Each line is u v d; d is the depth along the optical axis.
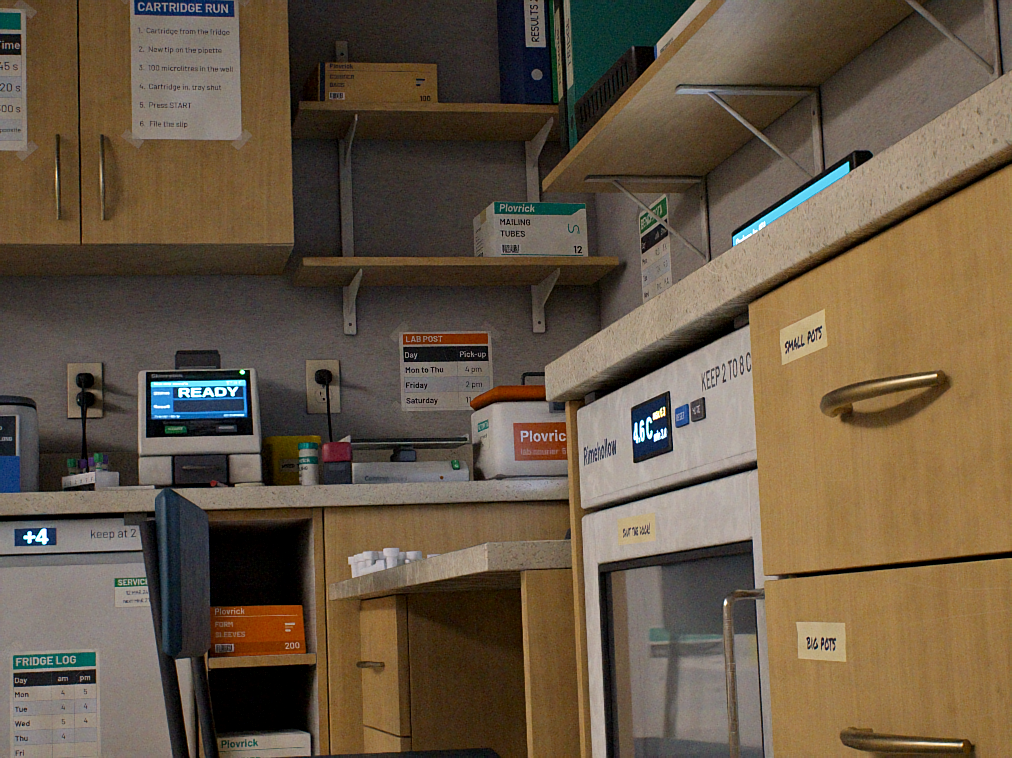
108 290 4.078
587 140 3.254
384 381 4.169
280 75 3.873
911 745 1.059
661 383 1.658
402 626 3.010
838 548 1.228
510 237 4.034
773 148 2.931
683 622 1.634
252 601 4.034
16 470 3.443
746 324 1.449
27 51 3.779
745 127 3.177
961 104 1.012
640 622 1.767
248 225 3.821
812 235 1.228
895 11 2.594
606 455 1.845
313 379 4.133
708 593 1.564
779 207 2.828
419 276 4.084
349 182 4.197
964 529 1.046
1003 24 2.345
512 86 4.155
